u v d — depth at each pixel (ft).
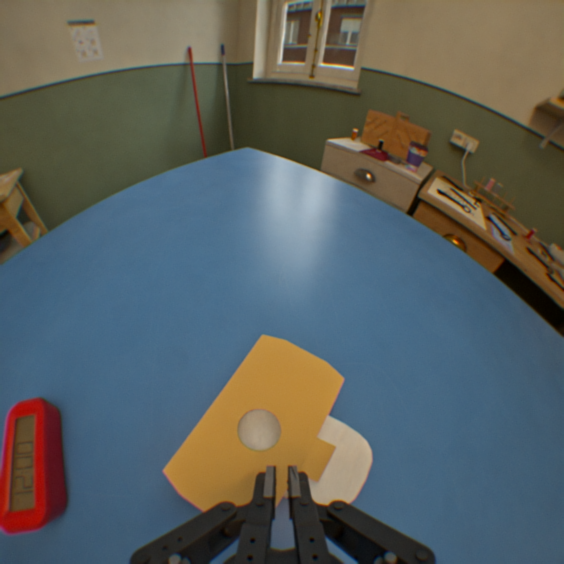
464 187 2.531
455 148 2.436
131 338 0.752
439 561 0.277
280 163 2.048
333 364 0.780
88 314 0.782
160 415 0.590
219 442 0.531
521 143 1.606
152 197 1.463
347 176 2.813
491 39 1.080
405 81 2.270
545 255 1.639
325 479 0.488
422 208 1.982
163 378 0.676
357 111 3.199
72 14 1.136
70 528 0.259
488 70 1.355
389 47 2.006
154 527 0.342
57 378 0.566
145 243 1.115
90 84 2.110
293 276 1.047
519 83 1.186
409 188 2.291
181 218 1.288
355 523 0.199
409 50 1.863
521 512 0.312
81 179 3.169
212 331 0.823
